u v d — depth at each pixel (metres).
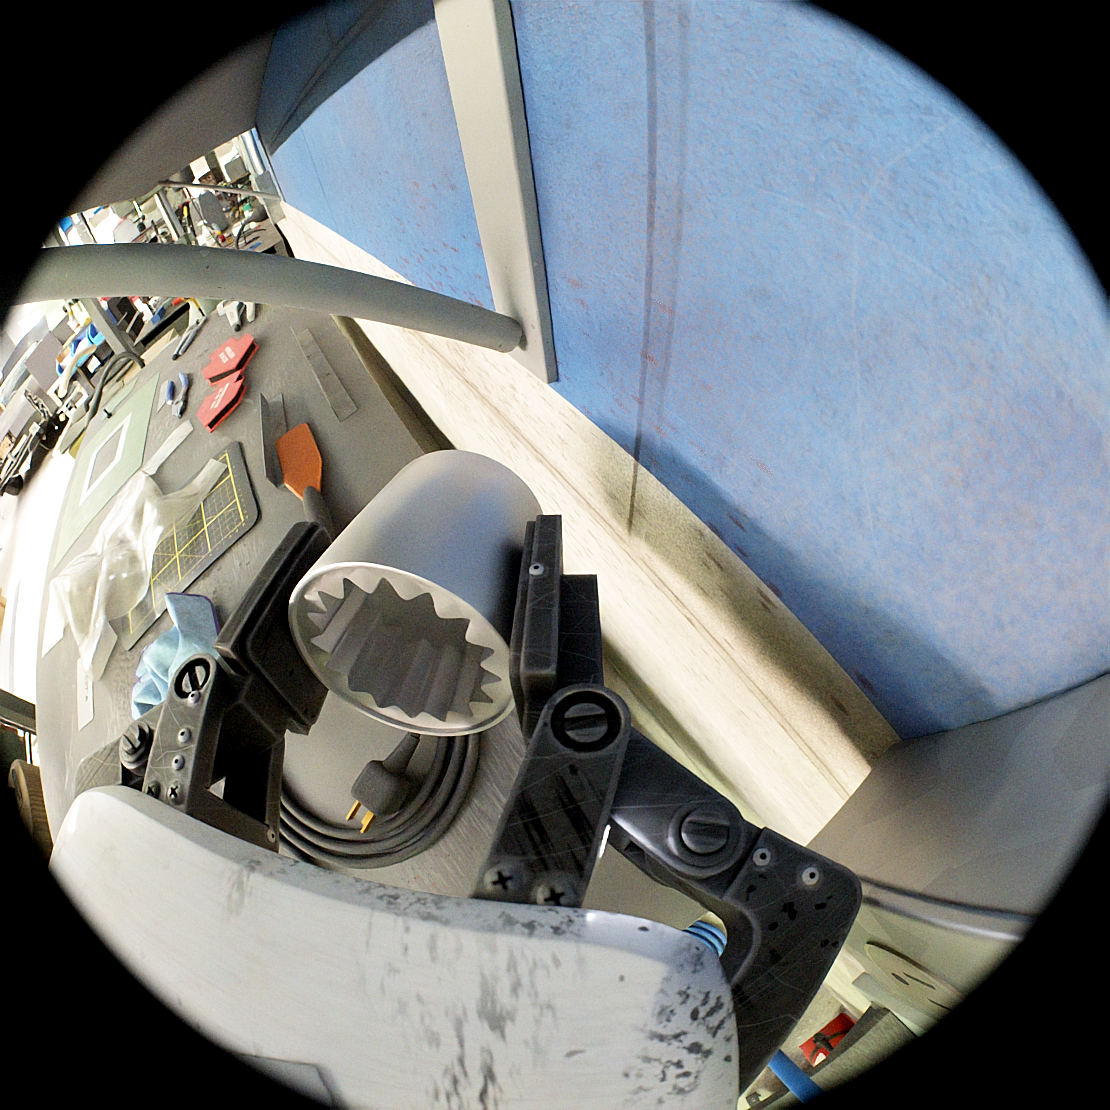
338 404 0.417
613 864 0.202
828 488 0.066
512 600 0.076
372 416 0.399
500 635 0.067
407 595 0.066
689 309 0.069
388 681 0.092
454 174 0.097
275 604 0.070
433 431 0.464
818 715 0.107
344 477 0.361
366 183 0.159
